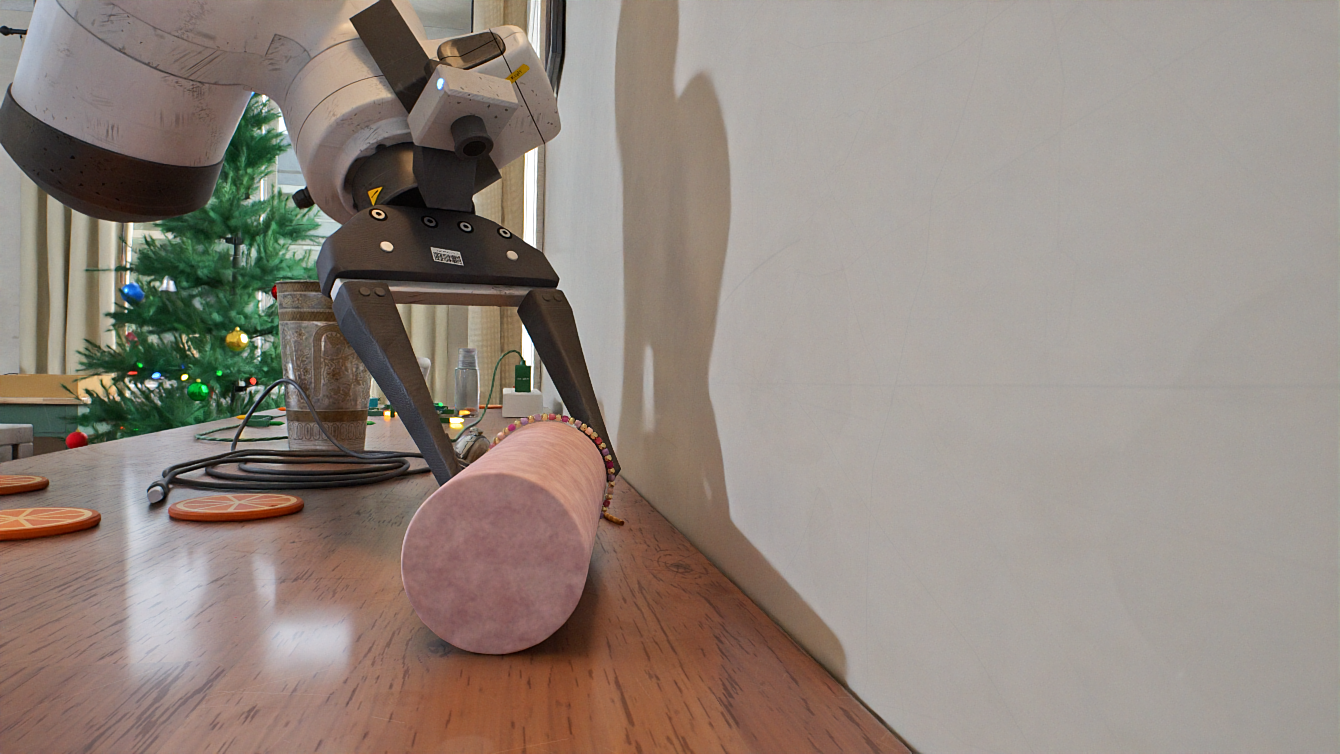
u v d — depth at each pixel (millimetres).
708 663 216
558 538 218
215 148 427
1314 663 88
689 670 211
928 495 170
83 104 377
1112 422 119
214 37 371
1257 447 95
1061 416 130
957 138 161
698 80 383
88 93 373
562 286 1261
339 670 205
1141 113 114
